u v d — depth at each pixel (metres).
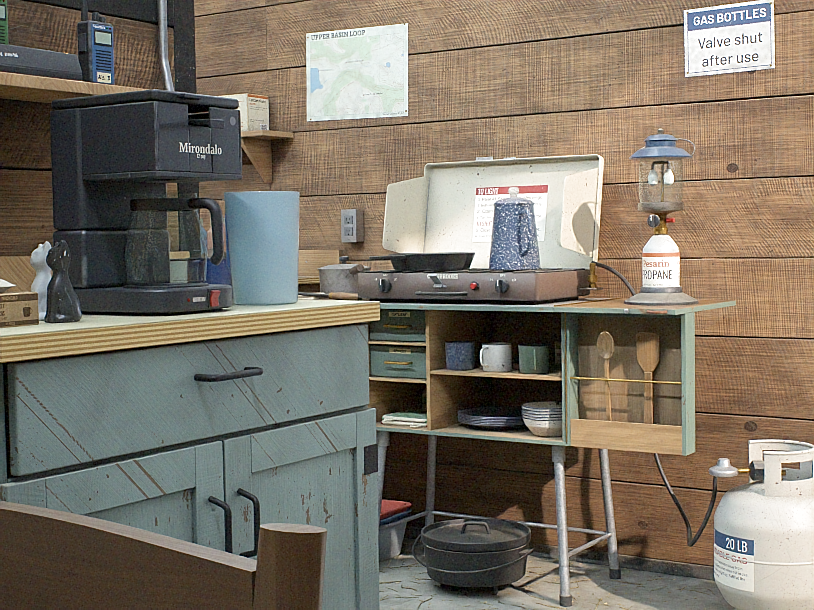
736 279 3.645
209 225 4.729
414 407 4.062
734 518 3.236
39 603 0.593
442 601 3.568
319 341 2.117
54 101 1.979
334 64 4.376
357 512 2.216
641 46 3.764
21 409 1.609
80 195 1.960
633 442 3.359
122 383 1.751
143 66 2.394
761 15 3.564
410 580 3.791
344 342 2.174
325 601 2.152
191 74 2.501
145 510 1.801
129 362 1.762
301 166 4.481
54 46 2.218
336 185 4.402
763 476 3.287
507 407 3.868
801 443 3.348
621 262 3.836
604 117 3.841
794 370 3.570
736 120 3.620
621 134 3.813
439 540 3.589
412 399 4.051
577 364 3.489
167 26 2.463
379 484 3.847
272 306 2.122
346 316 2.159
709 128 3.665
